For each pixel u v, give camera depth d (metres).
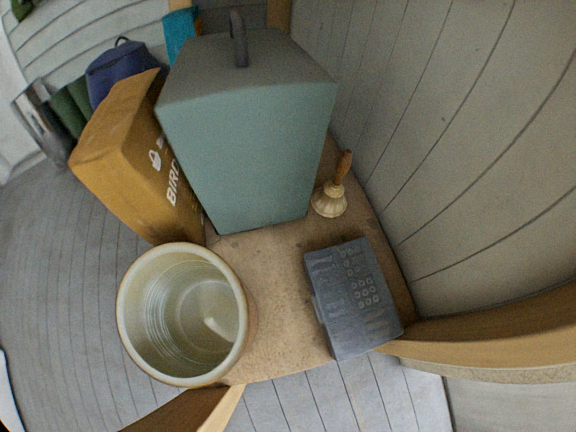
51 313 0.341
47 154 0.532
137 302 0.213
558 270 0.090
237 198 0.294
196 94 0.153
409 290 0.373
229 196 0.284
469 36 0.138
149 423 0.105
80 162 0.132
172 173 0.258
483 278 0.200
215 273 0.329
